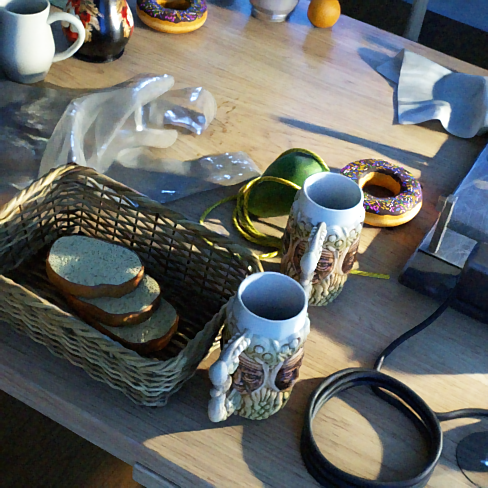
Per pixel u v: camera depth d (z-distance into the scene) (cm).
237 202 108.9
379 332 97.7
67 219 101.6
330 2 140.2
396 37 144.5
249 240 105.5
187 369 85.5
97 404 86.3
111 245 94.0
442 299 100.0
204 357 90.3
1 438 171.2
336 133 123.4
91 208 100.7
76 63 127.8
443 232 102.2
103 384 88.1
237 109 124.6
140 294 91.8
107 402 86.7
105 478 167.8
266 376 82.3
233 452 84.4
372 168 113.5
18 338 90.9
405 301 101.6
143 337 89.8
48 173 97.4
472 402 92.3
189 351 82.1
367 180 113.6
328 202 97.2
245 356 81.0
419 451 87.1
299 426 87.4
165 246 103.2
